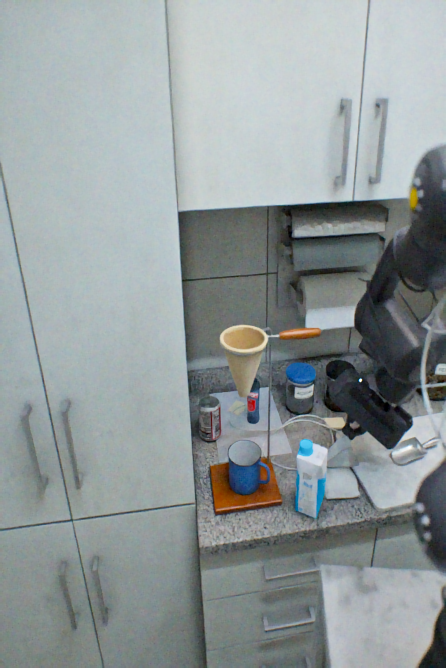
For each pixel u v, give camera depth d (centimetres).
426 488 47.9
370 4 79.4
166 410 90.3
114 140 70.3
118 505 97.5
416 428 121.4
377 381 95.0
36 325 79.5
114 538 100.9
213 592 101.1
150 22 65.1
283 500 102.5
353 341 144.6
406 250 69.1
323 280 124.7
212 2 75.5
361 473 107.5
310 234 119.5
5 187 70.3
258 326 137.1
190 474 97.4
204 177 86.1
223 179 86.8
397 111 87.1
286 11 77.8
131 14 64.3
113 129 69.6
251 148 85.5
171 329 83.9
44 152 69.3
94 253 76.4
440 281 66.1
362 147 88.7
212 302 131.8
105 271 77.8
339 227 120.4
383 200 128.3
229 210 122.5
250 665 113.7
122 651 115.9
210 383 139.4
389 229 132.0
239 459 107.9
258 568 100.4
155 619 113.2
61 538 98.5
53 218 73.2
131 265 78.2
